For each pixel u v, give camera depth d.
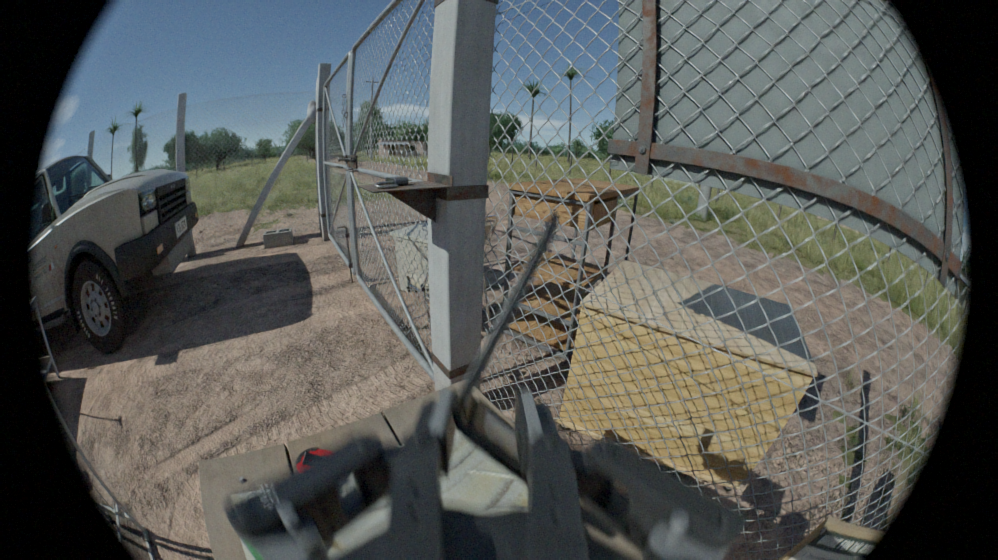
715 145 0.481
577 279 1.688
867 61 0.160
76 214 0.587
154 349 1.320
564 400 1.304
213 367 1.390
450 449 0.113
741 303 1.135
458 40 0.804
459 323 1.145
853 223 0.293
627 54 0.562
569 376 1.257
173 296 2.033
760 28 0.333
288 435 1.123
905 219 0.180
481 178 1.015
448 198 0.961
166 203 1.662
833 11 0.172
